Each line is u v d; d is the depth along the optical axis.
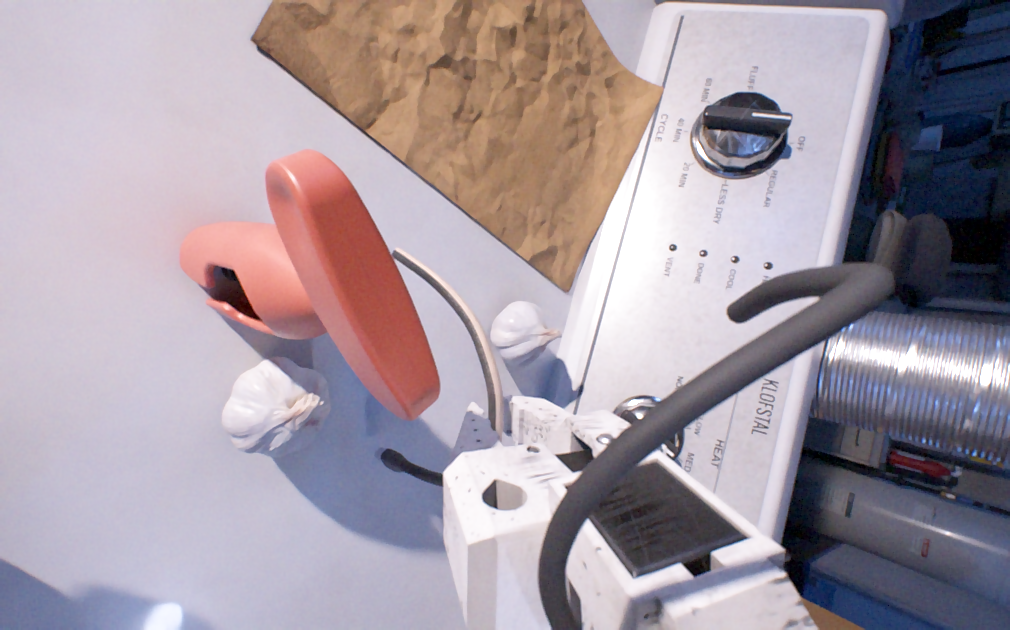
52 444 0.192
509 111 0.341
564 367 0.410
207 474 0.234
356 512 0.296
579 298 0.420
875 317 0.416
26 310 0.182
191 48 0.207
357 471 0.293
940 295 2.779
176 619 0.232
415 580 0.338
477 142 0.324
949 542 2.402
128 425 0.209
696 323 0.386
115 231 0.197
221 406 0.234
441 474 0.237
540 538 0.108
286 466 0.261
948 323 0.384
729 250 0.389
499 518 0.110
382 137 0.274
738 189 0.396
